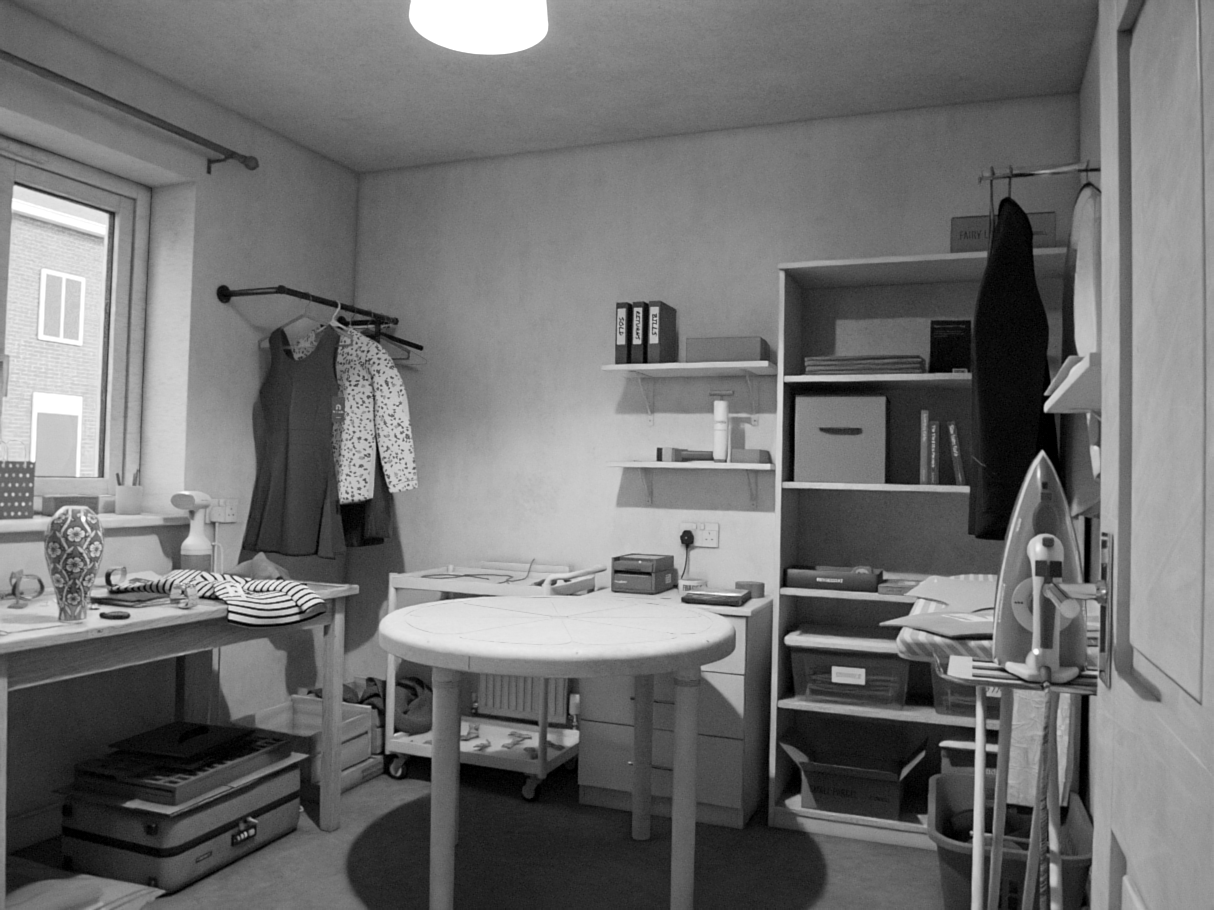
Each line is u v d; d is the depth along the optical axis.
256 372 3.467
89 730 2.804
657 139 3.523
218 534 3.298
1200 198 0.618
